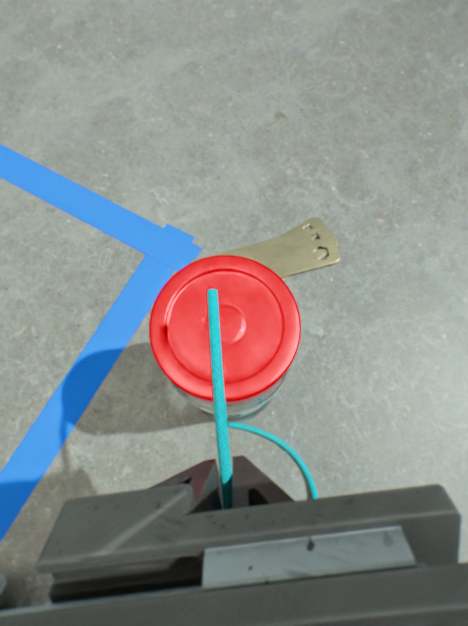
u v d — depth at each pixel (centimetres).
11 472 31.3
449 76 41.9
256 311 18.5
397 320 34.4
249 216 37.5
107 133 40.4
